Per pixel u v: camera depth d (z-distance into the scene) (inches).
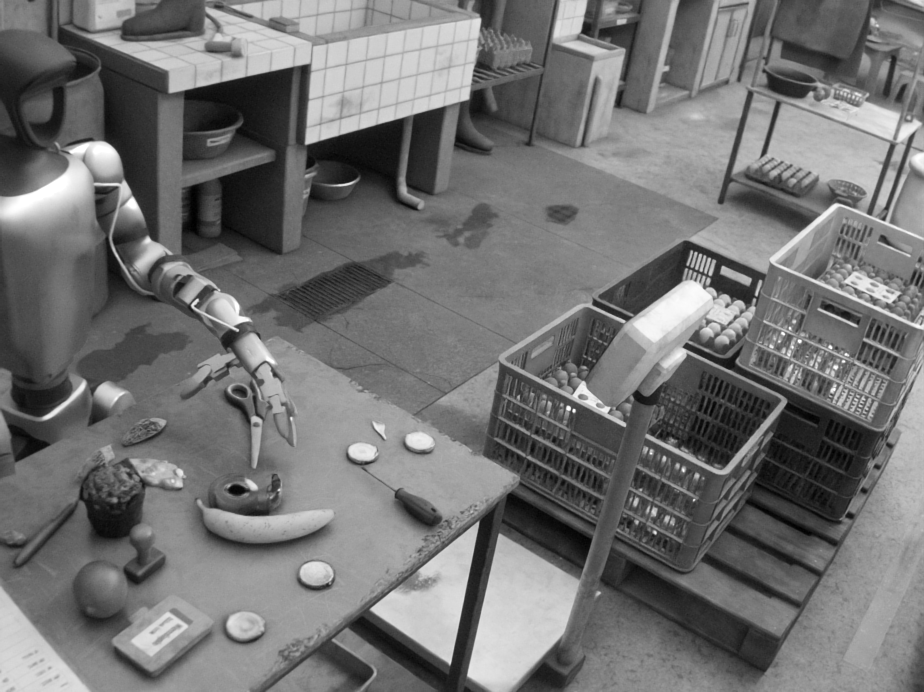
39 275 47.20
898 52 281.85
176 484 48.99
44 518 45.23
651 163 194.52
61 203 48.00
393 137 162.28
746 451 83.64
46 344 49.98
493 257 145.88
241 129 131.37
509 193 168.11
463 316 129.49
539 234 155.62
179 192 114.85
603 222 164.07
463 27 145.81
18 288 46.62
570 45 193.48
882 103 281.37
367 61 130.85
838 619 90.94
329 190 151.91
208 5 130.11
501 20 189.71
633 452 66.25
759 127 231.54
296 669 65.68
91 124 102.24
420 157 160.44
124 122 111.39
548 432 92.39
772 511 96.98
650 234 163.10
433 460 54.85
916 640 89.54
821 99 165.45
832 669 85.00
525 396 94.59
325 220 147.45
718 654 85.01
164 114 107.68
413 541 48.94
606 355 59.59
